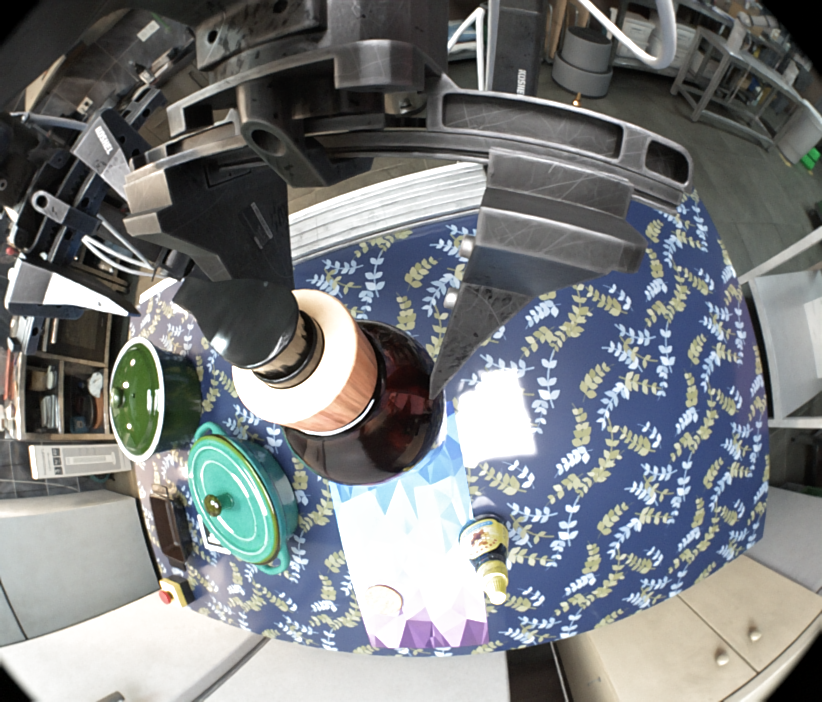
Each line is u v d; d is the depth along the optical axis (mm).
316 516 454
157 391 431
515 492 394
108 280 1582
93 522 1019
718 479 300
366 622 399
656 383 365
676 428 344
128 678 229
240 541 381
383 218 478
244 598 457
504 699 317
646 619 401
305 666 484
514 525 385
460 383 438
